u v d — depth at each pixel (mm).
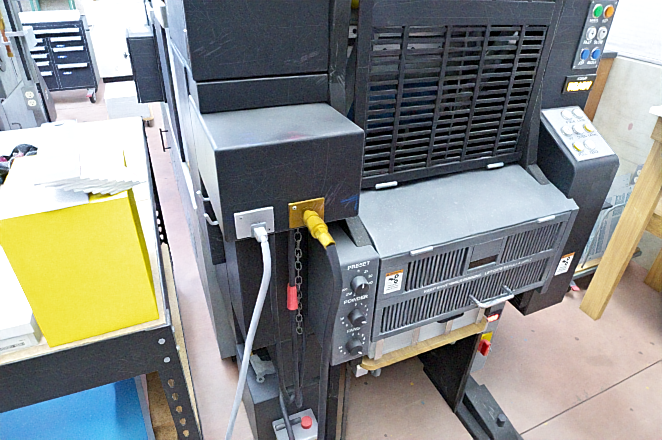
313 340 955
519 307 1040
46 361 604
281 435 1035
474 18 710
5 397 606
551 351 1650
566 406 1438
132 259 594
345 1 632
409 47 910
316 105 700
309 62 669
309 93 696
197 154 770
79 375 641
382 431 1349
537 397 1468
